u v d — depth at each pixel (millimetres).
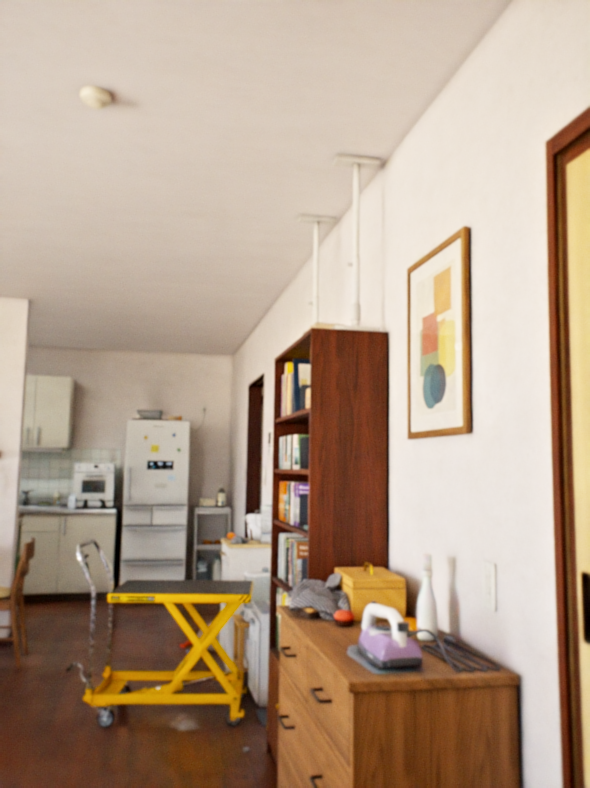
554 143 1627
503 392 1835
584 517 1496
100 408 7494
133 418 7066
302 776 2056
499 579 1821
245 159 2845
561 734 1518
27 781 2922
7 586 5088
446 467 2164
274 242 3882
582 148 1554
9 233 3816
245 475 6522
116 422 7513
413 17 1946
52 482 7315
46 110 2488
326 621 2231
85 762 3106
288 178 3023
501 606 1806
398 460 2577
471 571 1976
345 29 2002
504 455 1817
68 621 5849
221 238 3829
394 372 2654
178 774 2994
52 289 5016
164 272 4521
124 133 2644
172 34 2039
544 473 1634
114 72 2239
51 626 5665
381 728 1617
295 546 2958
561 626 1528
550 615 1591
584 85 1545
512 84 1857
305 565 2901
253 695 3913
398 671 1690
